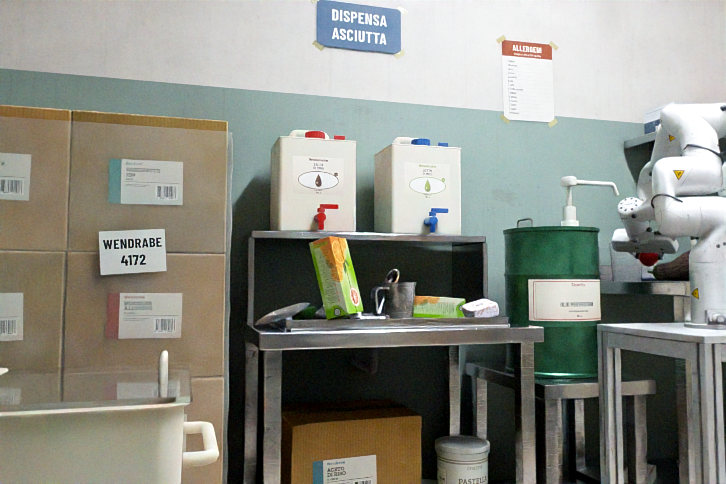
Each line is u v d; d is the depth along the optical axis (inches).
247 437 74.53
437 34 88.13
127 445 34.86
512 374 74.23
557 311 71.19
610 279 91.84
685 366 68.16
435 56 87.82
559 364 70.78
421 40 87.38
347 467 63.48
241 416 77.21
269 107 80.75
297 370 79.50
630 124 96.27
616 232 82.62
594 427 90.97
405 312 65.17
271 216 75.84
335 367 80.90
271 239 71.84
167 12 77.96
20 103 72.62
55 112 51.51
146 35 77.07
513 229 74.84
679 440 68.72
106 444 34.56
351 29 84.37
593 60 95.16
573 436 87.24
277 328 62.13
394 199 74.21
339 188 72.37
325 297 60.15
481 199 88.33
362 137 84.01
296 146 71.31
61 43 74.28
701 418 50.66
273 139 80.62
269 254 79.49
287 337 57.22
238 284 78.17
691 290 59.36
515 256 74.60
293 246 80.42
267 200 79.88
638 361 93.82
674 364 95.59
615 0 97.03
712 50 101.73
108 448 34.58
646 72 97.77
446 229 75.80
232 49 79.91
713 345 50.46
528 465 64.21
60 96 73.87
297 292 80.17
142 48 76.83
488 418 86.40
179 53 78.03
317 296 80.86
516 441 65.35
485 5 90.58
